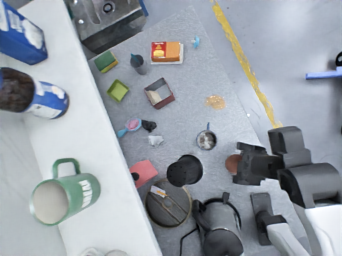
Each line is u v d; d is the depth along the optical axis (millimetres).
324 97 1525
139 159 795
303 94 1552
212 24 1722
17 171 371
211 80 773
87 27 940
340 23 1550
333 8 1568
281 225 542
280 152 359
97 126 403
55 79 429
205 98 771
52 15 444
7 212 324
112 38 1017
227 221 564
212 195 737
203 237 542
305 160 338
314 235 289
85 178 359
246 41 1661
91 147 401
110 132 398
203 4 1751
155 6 1828
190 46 799
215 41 1705
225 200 689
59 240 392
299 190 290
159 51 776
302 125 1535
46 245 362
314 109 1530
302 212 296
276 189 702
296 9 1615
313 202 281
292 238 484
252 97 1615
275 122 1570
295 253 432
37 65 439
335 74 1446
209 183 742
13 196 344
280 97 1579
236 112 747
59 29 438
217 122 756
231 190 727
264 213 671
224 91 761
